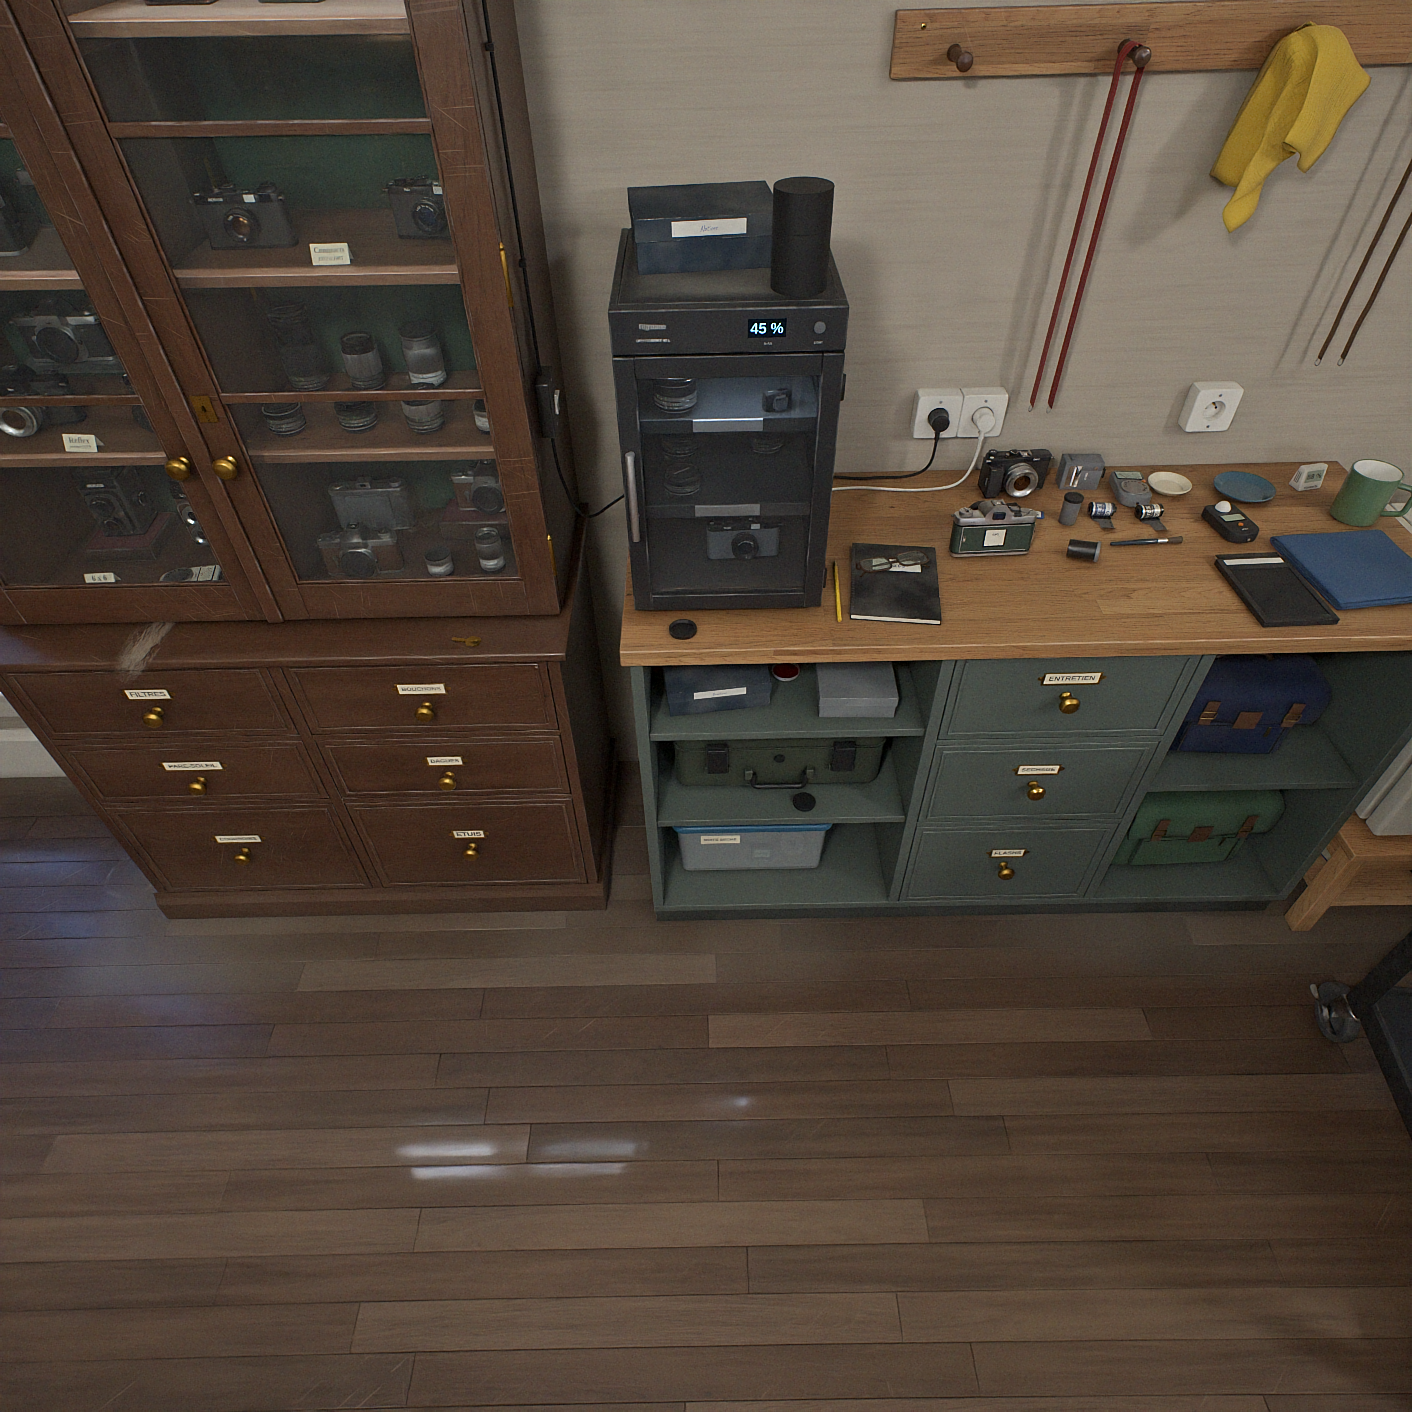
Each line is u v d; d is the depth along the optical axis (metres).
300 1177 1.695
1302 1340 1.494
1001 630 1.462
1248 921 2.053
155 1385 1.475
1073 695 1.547
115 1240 1.626
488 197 1.130
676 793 1.843
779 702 1.670
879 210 1.492
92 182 1.115
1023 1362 1.476
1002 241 1.528
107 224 1.145
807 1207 1.644
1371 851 1.822
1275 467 1.810
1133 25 1.309
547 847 1.947
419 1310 1.541
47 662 1.534
